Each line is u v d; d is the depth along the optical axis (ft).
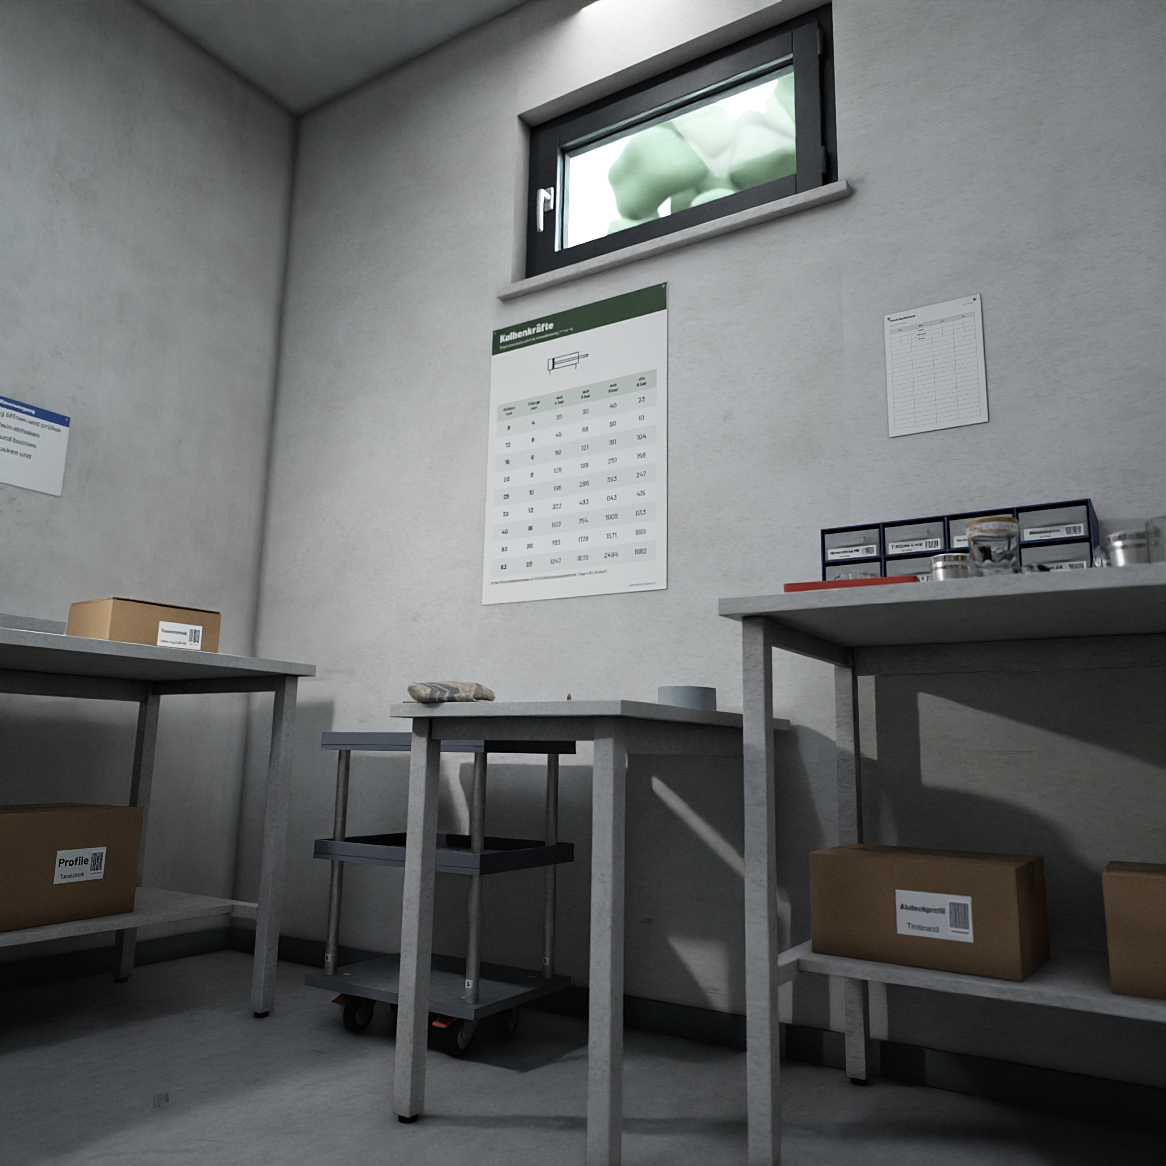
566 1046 6.753
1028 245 6.626
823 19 8.092
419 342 9.809
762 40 8.396
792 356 7.471
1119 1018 5.599
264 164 11.141
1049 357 6.427
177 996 7.917
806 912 6.693
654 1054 6.608
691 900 7.175
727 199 8.240
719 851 7.119
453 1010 6.290
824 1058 6.426
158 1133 5.091
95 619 7.669
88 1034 6.823
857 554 6.354
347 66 10.771
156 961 9.129
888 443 6.934
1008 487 6.431
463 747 6.612
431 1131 5.188
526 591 8.501
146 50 9.915
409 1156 4.860
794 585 5.268
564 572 8.309
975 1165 4.881
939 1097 5.864
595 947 4.811
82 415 8.992
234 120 10.819
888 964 5.071
